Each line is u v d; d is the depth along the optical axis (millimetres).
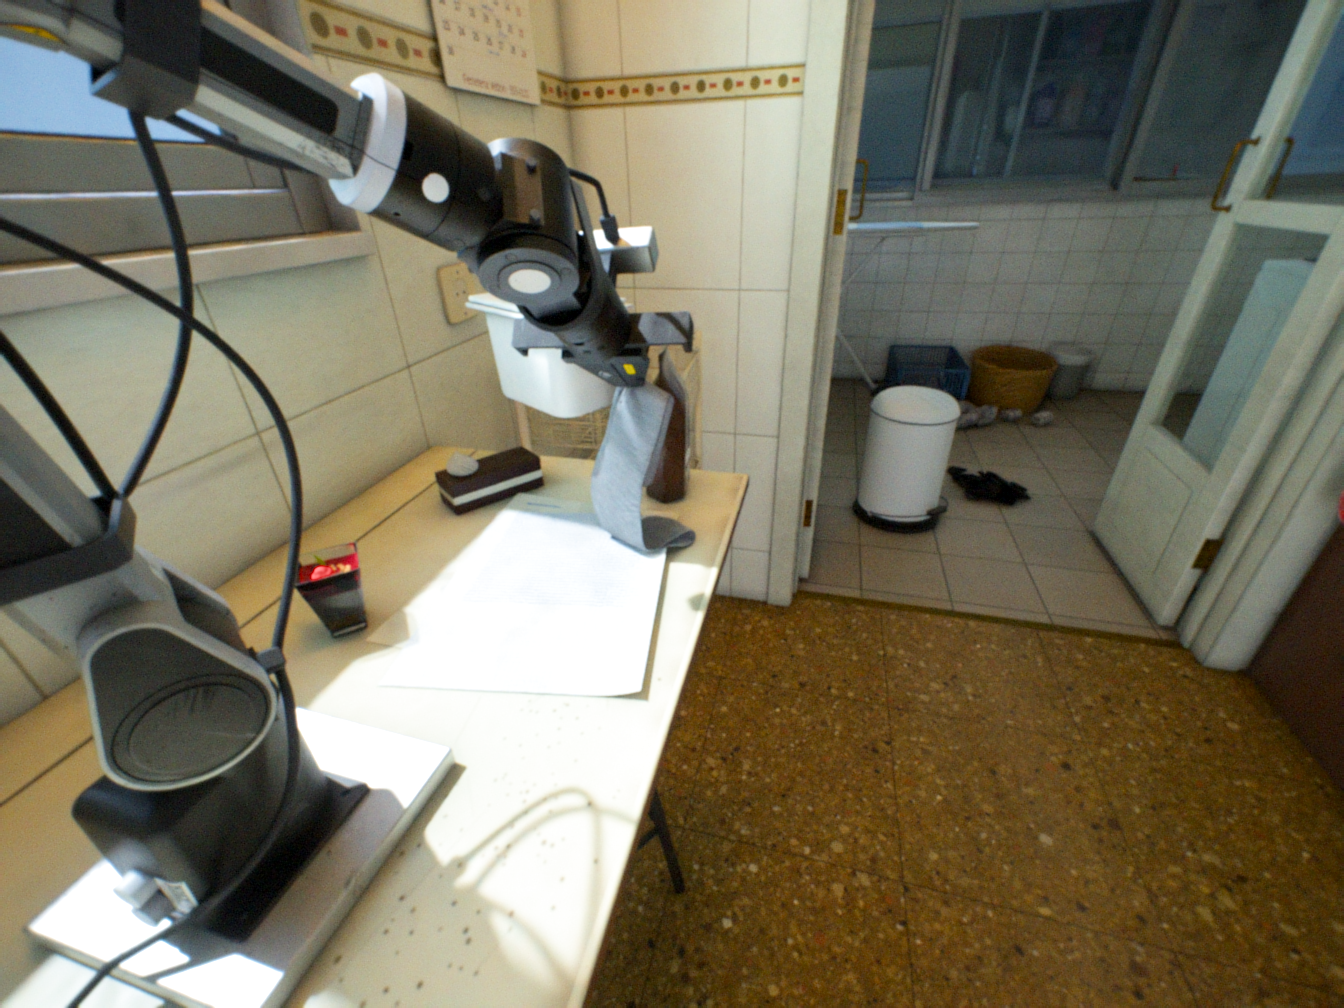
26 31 200
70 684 486
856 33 1157
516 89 1015
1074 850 1086
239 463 607
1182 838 1103
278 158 295
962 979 920
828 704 1387
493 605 556
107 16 200
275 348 633
